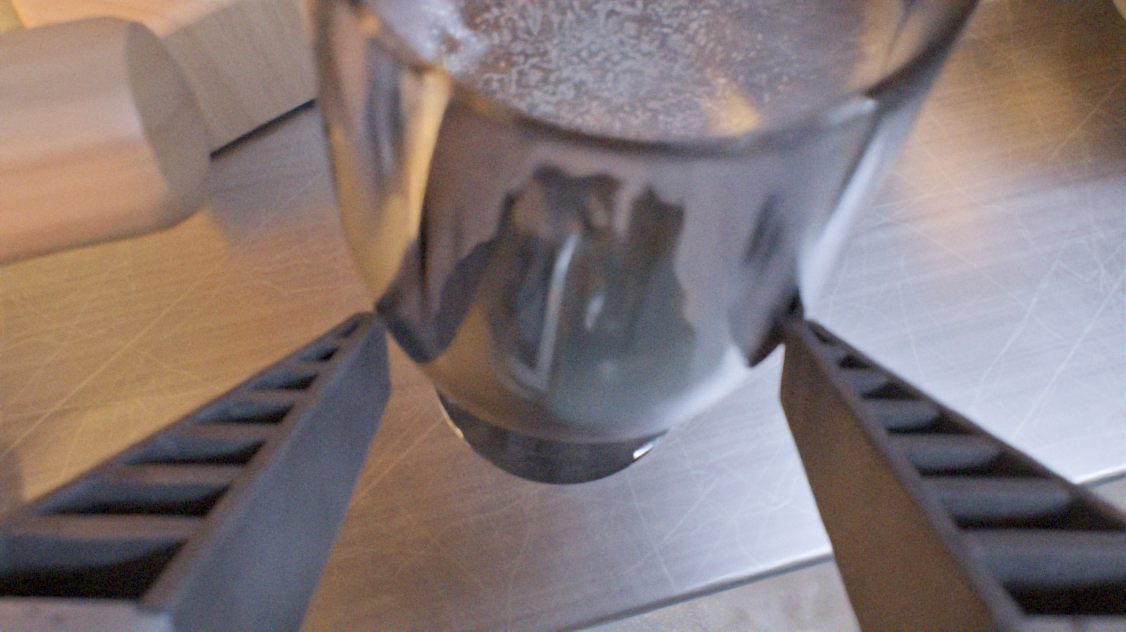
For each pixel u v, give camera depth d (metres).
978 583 0.061
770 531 0.192
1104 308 0.212
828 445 0.096
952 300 0.210
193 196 0.090
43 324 0.195
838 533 0.092
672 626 0.987
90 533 0.066
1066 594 0.067
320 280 0.201
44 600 0.069
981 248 0.215
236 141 0.210
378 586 0.183
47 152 0.078
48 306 0.196
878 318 0.208
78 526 0.067
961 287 0.211
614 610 0.185
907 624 0.072
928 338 0.207
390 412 0.194
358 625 0.181
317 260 0.203
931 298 0.210
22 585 0.068
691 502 0.192
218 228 0.203
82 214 0.083
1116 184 0.222
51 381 0.191
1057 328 0.210
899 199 0.217
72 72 0.078
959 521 0.074
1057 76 0.230
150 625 0.056
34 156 0.078
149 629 0.056
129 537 0.066
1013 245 0.215
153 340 0.195
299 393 0.091
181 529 0.066
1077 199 0.220
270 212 0.205
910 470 0.076
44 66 0.078
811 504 0.194
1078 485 0.074
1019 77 0.229
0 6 0.216
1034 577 0.066
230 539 0.067
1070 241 0.217
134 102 0.080
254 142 0.210
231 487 0.074
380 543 0.186
